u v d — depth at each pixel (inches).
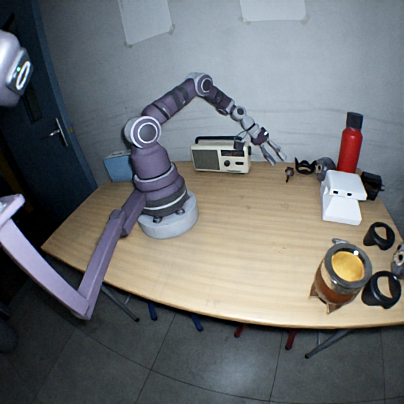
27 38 17.00
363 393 14.92
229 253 16.35
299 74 19.38
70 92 31.05
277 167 26.50
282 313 11.09
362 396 14.57
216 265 15.59
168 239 18.95
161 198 17.15
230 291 13.43
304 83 19.88
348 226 15.46
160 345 32.90
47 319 37.86
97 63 25.84
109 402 22.02
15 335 31.27
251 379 24.54
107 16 19.66
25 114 28.53
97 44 23.35
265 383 23.27
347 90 17.87
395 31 9.56
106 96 29.91
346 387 17.32
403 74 12.36
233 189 23.89
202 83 15.84
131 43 22.46
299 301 11.43
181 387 25.10
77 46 23.99
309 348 26.33
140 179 17.13
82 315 7.63
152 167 16.16
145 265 16.71
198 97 26.12
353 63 15.25
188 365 28.82
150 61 24.07
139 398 23.25
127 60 24.62
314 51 16.59
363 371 18.19
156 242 18.87
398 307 7.87
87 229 22.39
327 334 27.26
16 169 91.20
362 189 14.15
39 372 24.89
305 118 22.84
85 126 35.74
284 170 25.56
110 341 33.86
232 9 16.30
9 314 37.12
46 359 28.16
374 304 8.39
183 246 17.91
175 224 18.13
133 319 37.38
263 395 21.44
